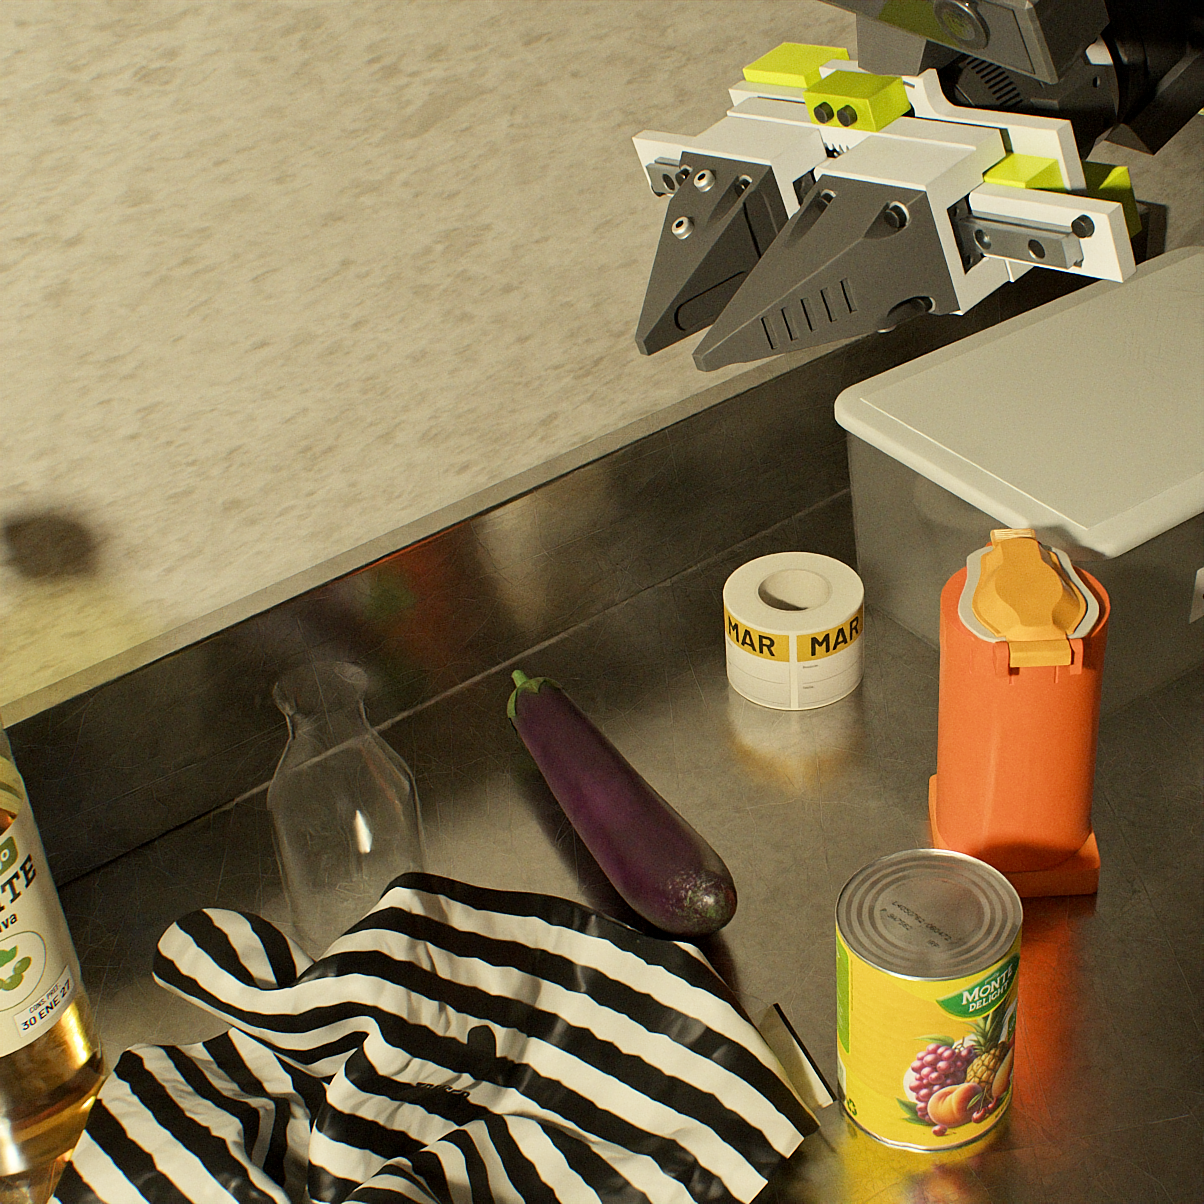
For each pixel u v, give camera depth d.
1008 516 1.047
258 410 1.009
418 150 1.007
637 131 1.096
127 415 0.960
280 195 0.966
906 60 0.597
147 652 1.006
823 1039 0.935
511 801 1.069
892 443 1.102
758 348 0.579
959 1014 0.839
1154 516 1.041
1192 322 1.202
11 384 0.914
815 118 0.616
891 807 1.062
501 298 1.082
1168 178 1.437
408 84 0.988
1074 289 1.377
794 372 1.225
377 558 1.070
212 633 1.019
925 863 0.879
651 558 1.209
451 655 1.133
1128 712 1.122
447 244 1.043
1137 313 1.211
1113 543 1.023
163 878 1.025
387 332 1.041
